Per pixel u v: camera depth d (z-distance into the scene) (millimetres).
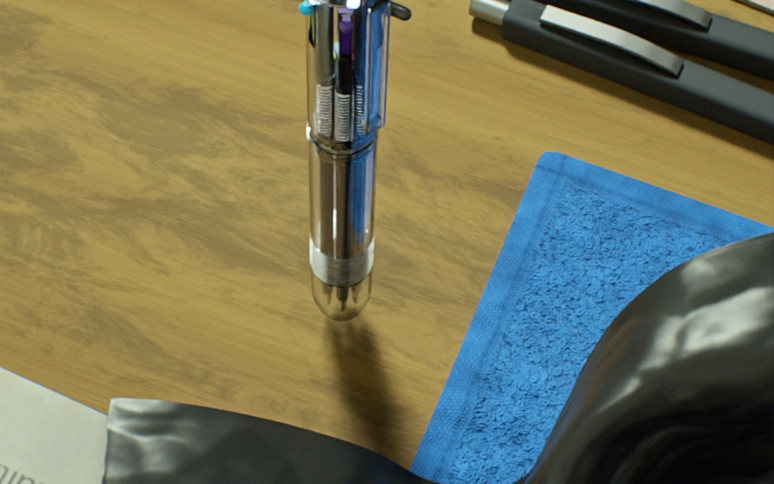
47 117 466
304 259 446
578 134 467
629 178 456
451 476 414
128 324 436
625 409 344
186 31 481
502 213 454
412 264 446
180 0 486
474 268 446
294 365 432
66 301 439
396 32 482
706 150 466
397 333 437
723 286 347
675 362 343
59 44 478
